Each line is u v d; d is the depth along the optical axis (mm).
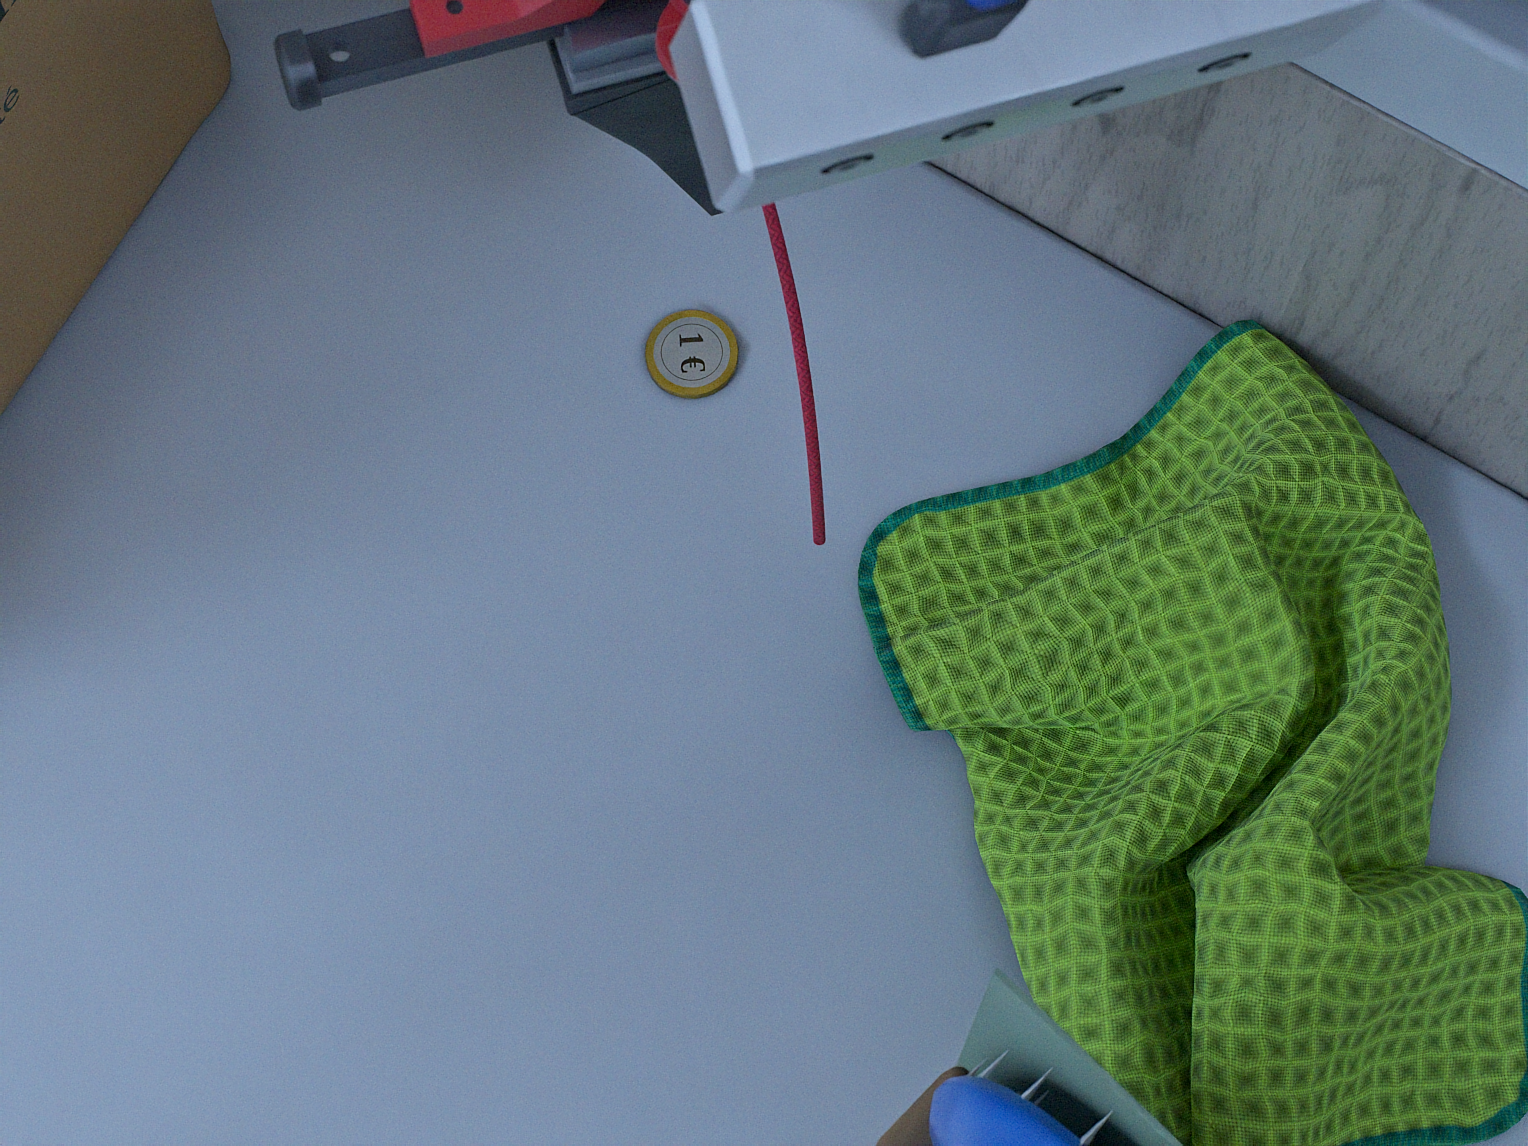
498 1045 640
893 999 645
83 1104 634
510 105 726
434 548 682
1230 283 690
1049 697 650
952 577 678
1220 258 683
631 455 692
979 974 647
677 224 714
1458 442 691
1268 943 608
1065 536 682
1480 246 616
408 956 647
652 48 486
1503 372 653
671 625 676
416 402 696
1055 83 363
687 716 668
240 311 704
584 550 683
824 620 677
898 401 698
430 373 699
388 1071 637
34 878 652
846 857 656
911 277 710
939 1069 639
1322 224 645
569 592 679
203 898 651
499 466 690
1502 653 677
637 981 645
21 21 611
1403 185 613
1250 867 613
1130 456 689
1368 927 610
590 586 679
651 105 503
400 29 473
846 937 650
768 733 667
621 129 509
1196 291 703
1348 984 612
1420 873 639
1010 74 362
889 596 676
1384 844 652
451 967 646
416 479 688
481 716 667
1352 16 372
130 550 681
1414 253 633
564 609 677
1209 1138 611
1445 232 619
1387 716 630
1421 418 692
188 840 656
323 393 696
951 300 708
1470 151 589
